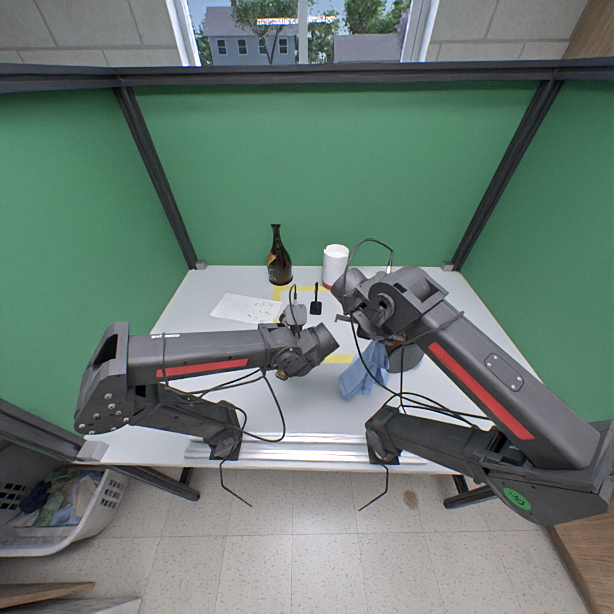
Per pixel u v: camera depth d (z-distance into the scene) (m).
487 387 0.246
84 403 0.268
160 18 1.058
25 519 1.068
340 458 0.563
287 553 1.045
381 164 0.851
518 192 0.806
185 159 0.856
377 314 0.319
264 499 1.179
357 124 0.773
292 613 0.928
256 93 0.726
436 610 0.929
